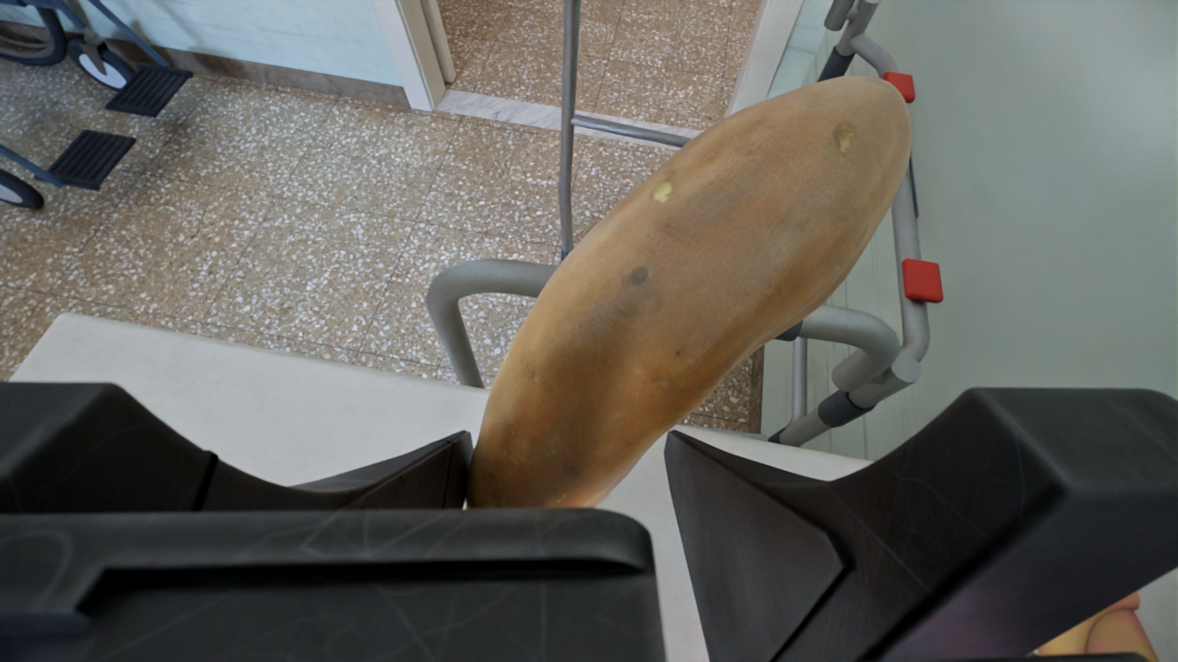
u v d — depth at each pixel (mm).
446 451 118
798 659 72
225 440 196
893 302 616
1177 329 292
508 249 1317
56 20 1362
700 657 171
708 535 110
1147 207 323
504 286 343
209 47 1468
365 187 1385
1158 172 320
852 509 58
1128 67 354
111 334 213
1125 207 337
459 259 1296
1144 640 163
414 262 1285
